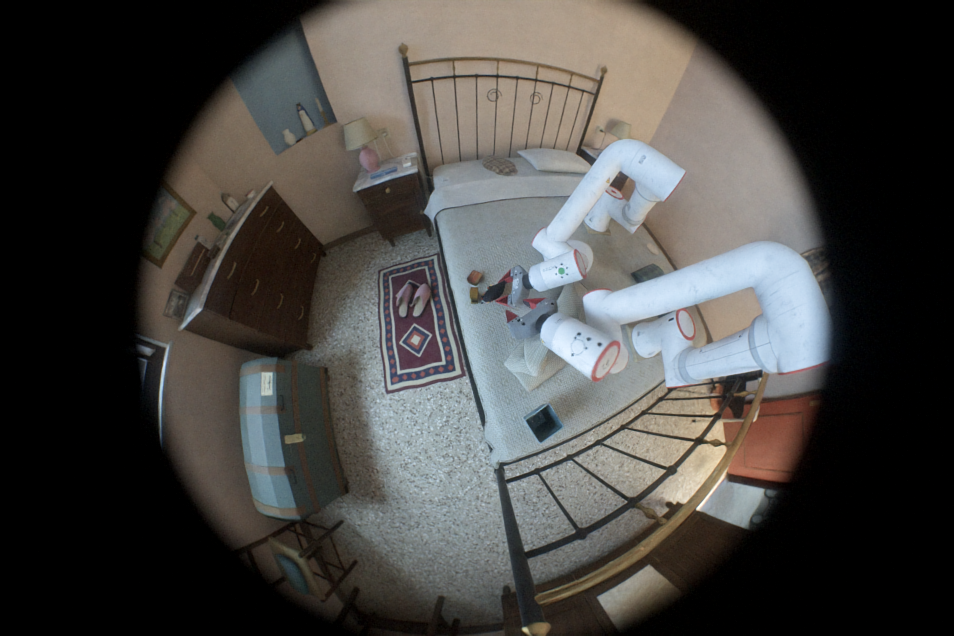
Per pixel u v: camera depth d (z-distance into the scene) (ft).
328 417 2.856
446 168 3.575
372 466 2.700
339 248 4.913
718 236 2.717
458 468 2.819
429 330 3.882
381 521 2.159
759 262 0.321
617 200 2.086
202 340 1.185
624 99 2.349
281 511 0.898
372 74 1.450
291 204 3.007
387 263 4.608
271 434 1.484
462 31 1.091
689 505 0.352
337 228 4.439
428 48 1.306
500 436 1.662
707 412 2.851
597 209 2.422
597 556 1.673
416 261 4.600
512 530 0.827
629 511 2.133
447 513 2.394
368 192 3.011
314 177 2.804
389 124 2.560
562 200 3.072
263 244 2.217
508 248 2.553
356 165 3.105
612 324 1.088
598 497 2.423
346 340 3.753
